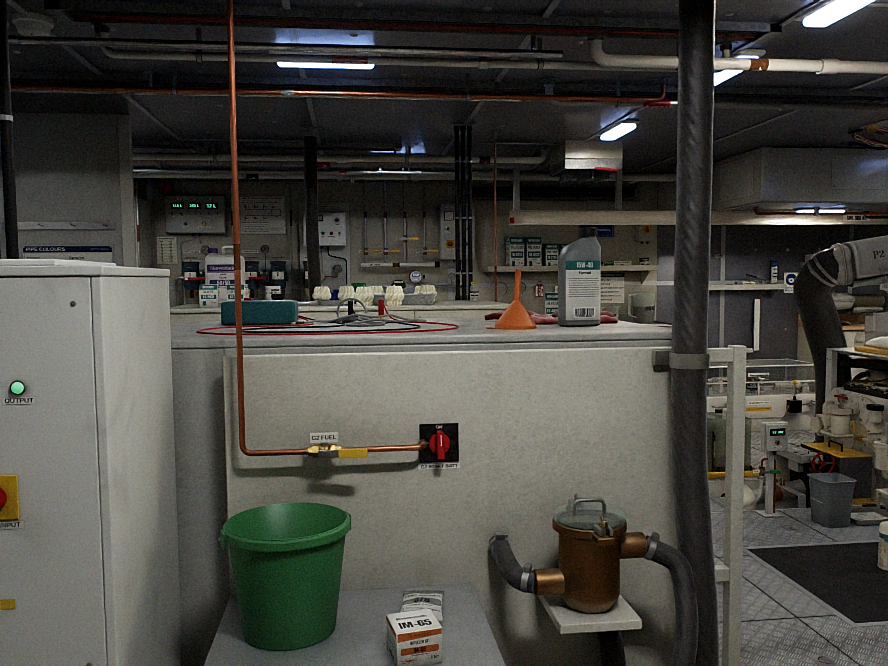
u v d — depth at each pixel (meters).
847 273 4.778
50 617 1.144
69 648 1.150
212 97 3.499
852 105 3.393
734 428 1.689
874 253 4.725
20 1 2.284
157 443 1.421
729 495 1.707
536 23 2.444
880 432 4.401
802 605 2.986
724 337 6.799
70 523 1.137
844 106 3.389
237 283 1.496
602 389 1.648
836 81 3.311
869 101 3.619
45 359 1.117
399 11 2.391
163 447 1.465
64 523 1.136
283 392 1.567
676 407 1.569
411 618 1.333
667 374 1.663
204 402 1.618
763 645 2.666
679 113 1.569
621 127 4.090
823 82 3.327
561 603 1.538
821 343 5.101
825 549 3.591
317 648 1.358
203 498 1.632
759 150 4.972
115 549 1.162
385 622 1.459
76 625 1.149
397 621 1.322
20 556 1.132
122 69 3.025
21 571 1.134
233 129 1.474
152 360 1.396
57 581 1.141
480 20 2.422
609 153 4.690
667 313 6.719
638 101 3.222
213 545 1.642
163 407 1.471
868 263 4.733
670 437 1.675
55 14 2.311
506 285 6.484
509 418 1.628
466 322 2.142
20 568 1.133
